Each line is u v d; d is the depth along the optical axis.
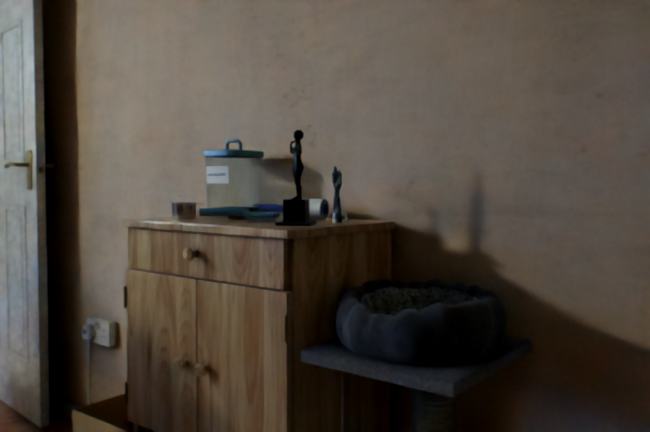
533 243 1.290
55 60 2.456
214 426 1.339
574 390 1.248
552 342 1.272
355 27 1.551
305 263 1.233
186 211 1.529
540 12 1.264
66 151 2.429
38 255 2.327
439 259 1.427
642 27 1.148
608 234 1.198
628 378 1.185
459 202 1.391
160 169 2.062
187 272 1.378
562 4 1.236
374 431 1.453
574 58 1.225
